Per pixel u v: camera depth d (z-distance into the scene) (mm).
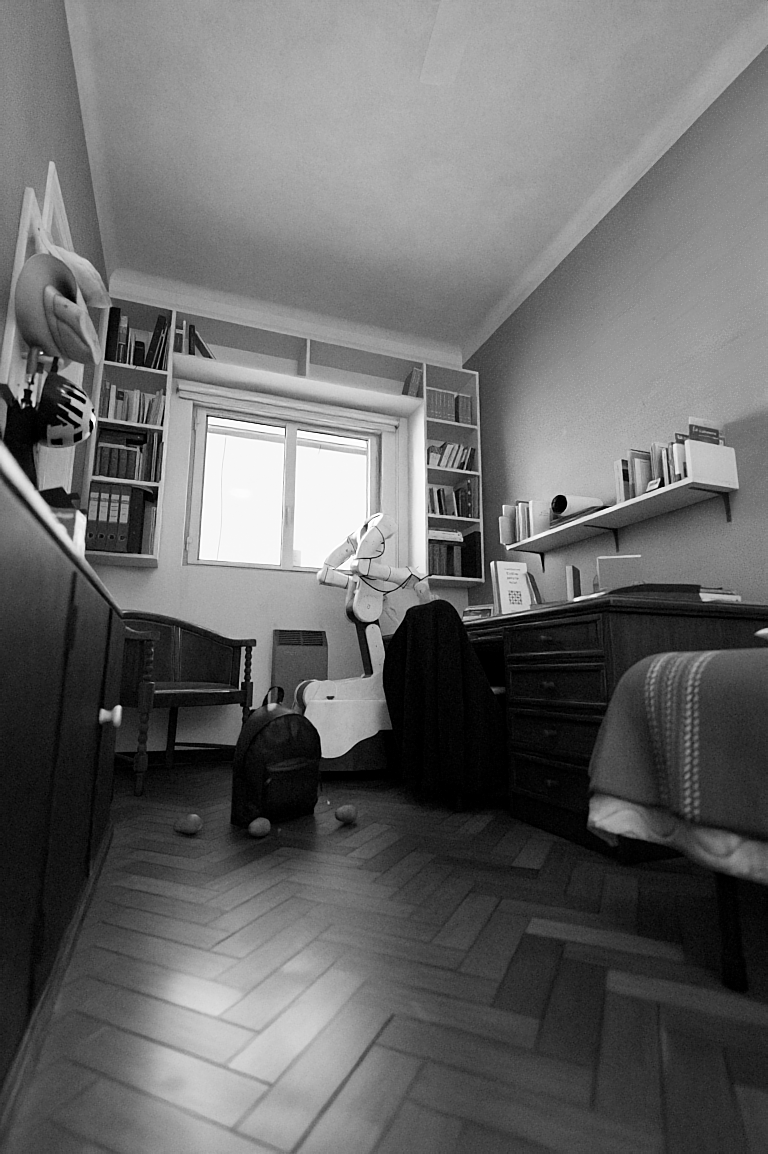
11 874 575
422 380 3793
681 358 2357
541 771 1859
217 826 1859
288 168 2751
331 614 3571
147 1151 593
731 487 2061
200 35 2180
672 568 2329
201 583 3328
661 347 2461
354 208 2985
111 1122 631
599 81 2341
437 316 3879
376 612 2977
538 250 3272
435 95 2401
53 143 1952
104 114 2490
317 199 2929
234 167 2747
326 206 2973
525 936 1086
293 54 2245
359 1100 665
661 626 1683
